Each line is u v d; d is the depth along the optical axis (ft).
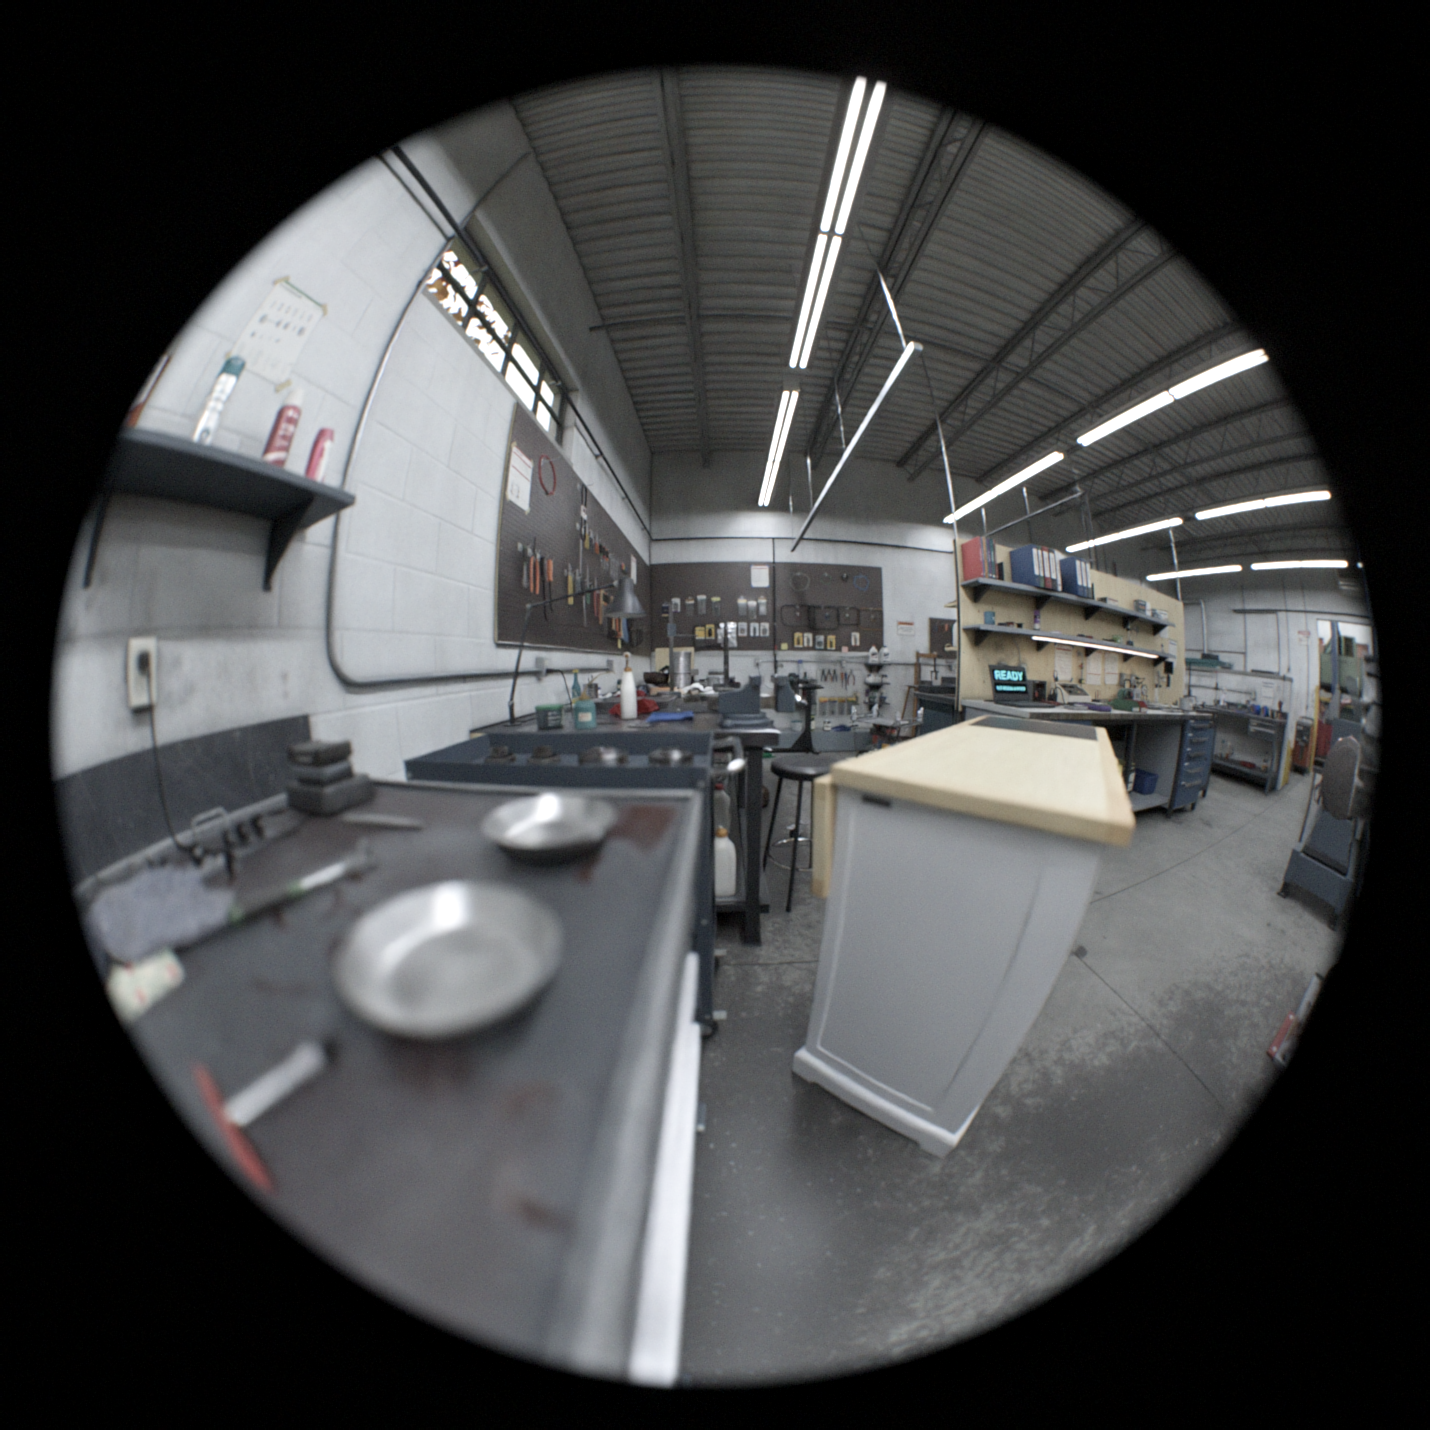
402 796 1.841
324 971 0.535
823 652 16.553
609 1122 0.400
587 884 1.148
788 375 9.858
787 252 4.704
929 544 15.747
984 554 6.803
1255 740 6.075
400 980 0.568
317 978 0.503
